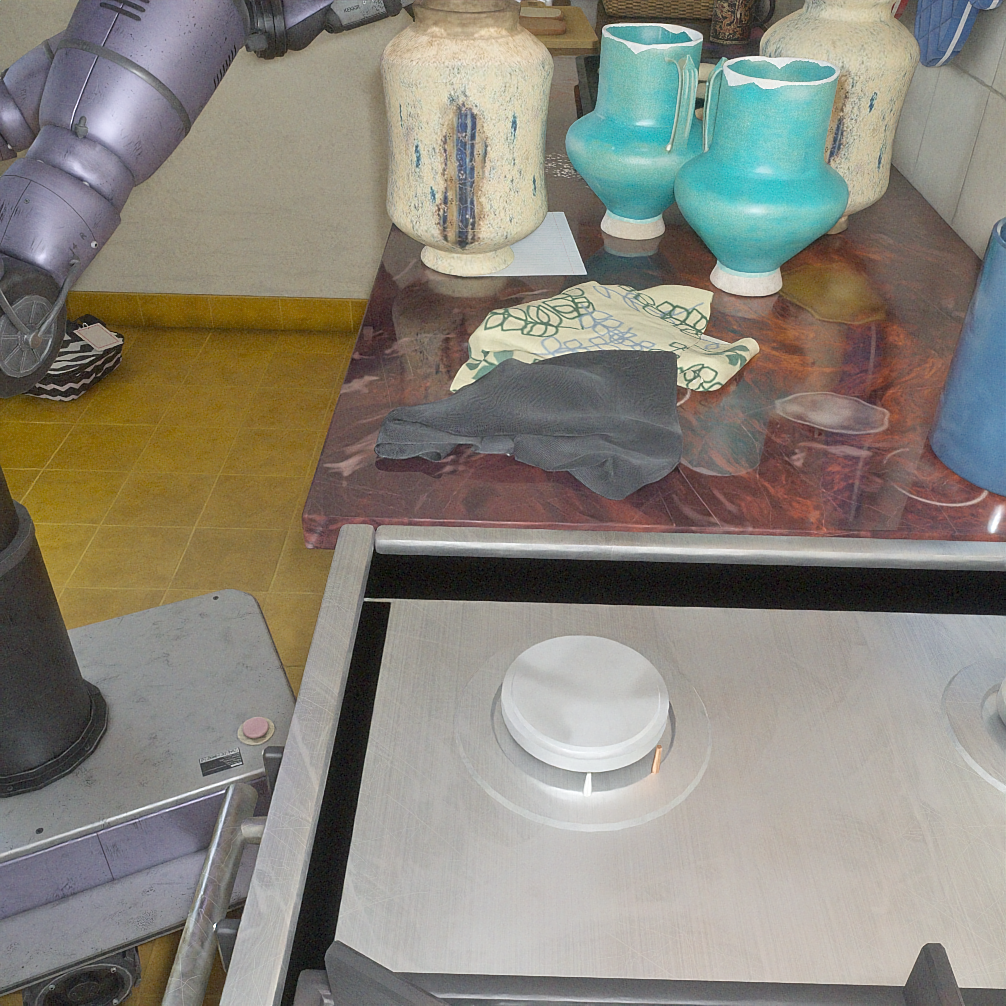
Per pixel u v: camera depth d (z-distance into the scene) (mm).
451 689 568
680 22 2060
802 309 953
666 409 779
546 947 445
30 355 854
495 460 732
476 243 945
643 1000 410
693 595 638
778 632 612
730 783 519
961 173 1115
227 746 1295
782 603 634
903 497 705
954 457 723
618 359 804
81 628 1465
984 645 607
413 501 688
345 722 547
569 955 442
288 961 430
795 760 533
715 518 680
